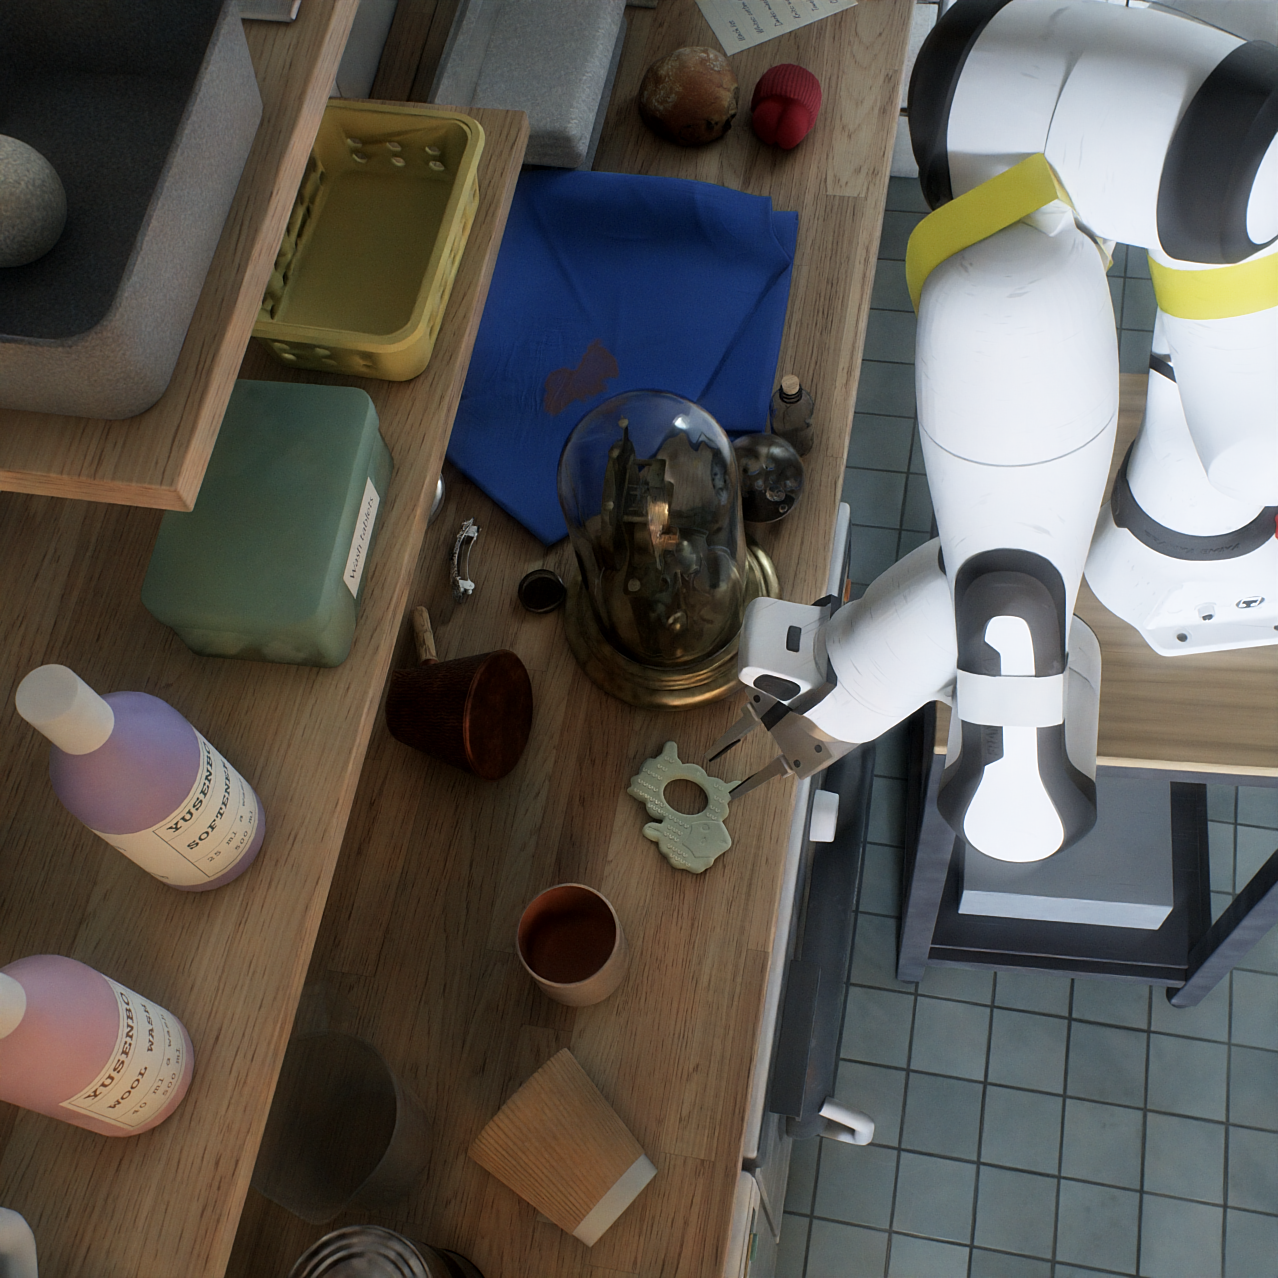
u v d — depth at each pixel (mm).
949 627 1003
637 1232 1192
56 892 986
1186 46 768
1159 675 1356
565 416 1483
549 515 1444
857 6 1675
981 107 822
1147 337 2526
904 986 2141
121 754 833
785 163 1599
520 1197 1211
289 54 834
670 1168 1209
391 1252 1014
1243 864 2165
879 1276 1997
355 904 1320
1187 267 968
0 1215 791
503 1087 1246
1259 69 748
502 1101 1242
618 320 1517
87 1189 909
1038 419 838
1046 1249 1991
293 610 966
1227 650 1360
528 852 1324
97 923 975
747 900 1289
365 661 1031
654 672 1346
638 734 1358
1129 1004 2103
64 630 1062
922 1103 2077
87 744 813
